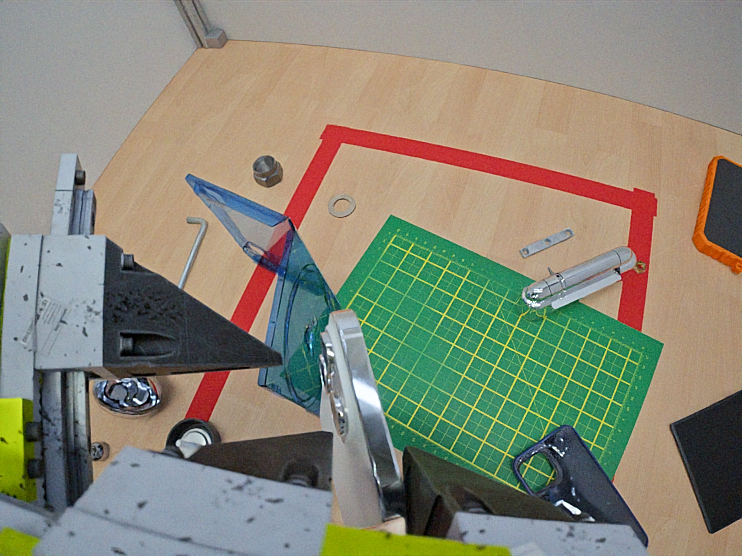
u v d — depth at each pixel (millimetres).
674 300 476
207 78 740
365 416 129
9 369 108
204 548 61
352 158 616
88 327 122
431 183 582
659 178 547
